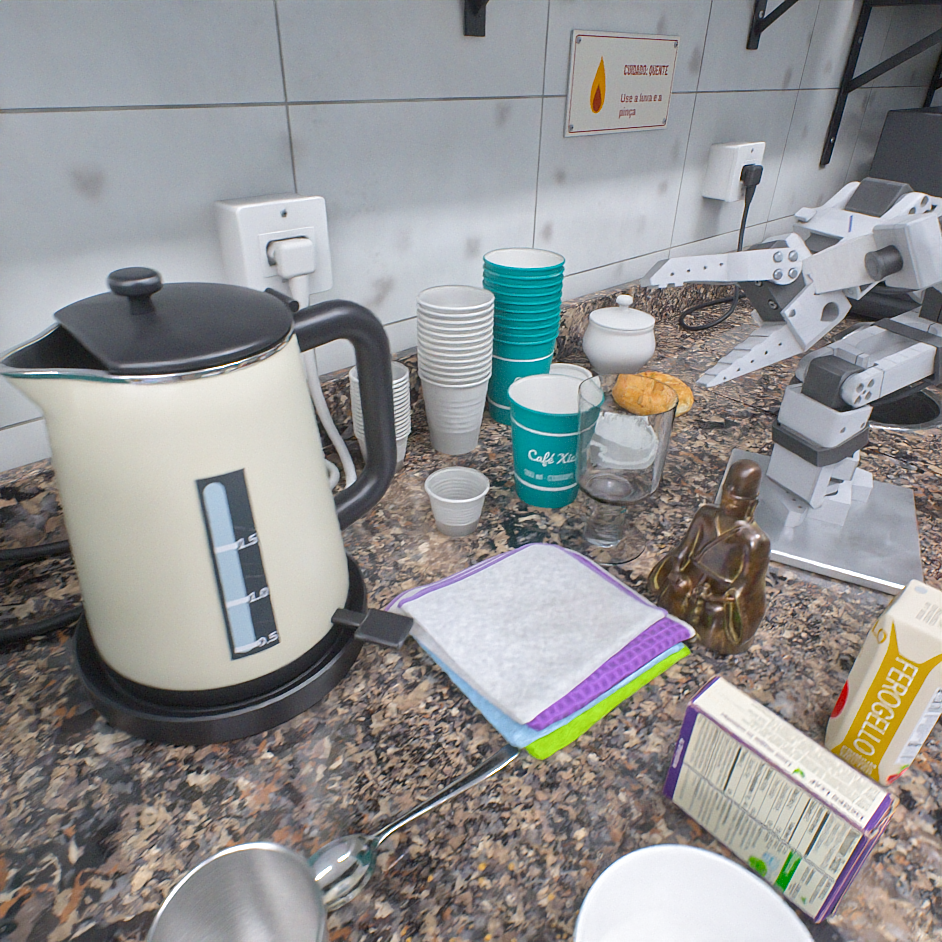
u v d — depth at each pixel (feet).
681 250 3.289
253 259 1.670
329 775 1.186
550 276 2.035
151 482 1.016
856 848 0.888
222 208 1.662
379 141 1.940
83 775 1.177
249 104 1.658
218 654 1.176
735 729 1.002
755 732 0.998
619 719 1.298
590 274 2.869
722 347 3.006
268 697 1.252
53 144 1.422
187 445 1.004
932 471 2.119
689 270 1.321
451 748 1.237
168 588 1.101
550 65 2.261
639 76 2.567
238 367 1.005
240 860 0.842
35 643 1.437
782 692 1.360
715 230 3.435
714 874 0.886
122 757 1.209
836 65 3.612
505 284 2.040
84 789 1.155
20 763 1.195
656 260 3.173
